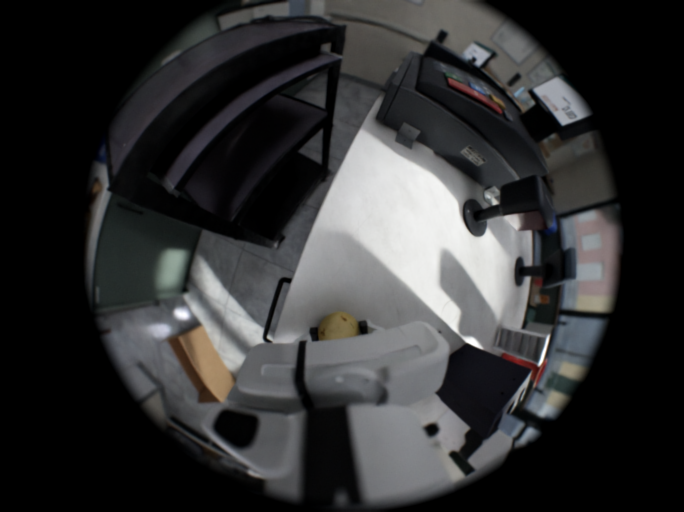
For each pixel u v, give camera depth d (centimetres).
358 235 23.5
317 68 24.3
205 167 42.4
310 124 53.0
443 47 17.0
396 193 25.9
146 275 40.1
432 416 20.2
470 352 20.9
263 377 8.4
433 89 16.7
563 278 14.3
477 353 19.6
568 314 56.4
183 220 22.4
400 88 18.3
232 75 13.0
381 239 24.1
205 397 51.4
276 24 15.5
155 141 8.6
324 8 49.3
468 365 17.9
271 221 90.3
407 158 27.7
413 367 8.2
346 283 22.1
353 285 22.3
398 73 19.1
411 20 51.1
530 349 15.9
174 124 10.2
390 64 114.4
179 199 19.1
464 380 15.1
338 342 13.8
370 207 24.6
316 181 99.0
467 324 25.1
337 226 23.1
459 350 23.1
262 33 13.4
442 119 20.8
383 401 8.2
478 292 26.6
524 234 35.1
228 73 12.1
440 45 17.1
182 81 8.3
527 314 97.2
